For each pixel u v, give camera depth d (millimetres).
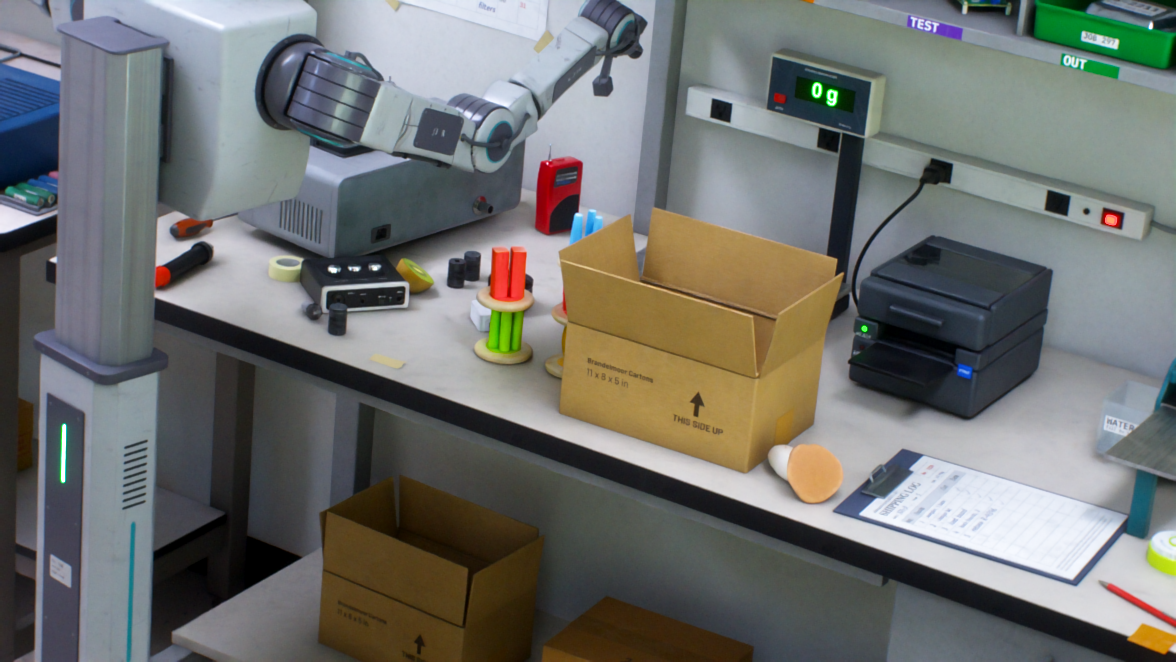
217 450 4959
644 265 3874
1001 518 3578
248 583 5148
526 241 4348
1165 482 3734
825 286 3670
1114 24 3647
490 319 3916
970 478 3681
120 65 3585
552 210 4366
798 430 3763
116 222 3661
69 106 3658
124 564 3835
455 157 3848
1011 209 4132
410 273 4081
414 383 3817
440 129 3800
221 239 4244
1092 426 3883
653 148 4364
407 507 4660
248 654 4528
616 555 4688
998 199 4097
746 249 3793
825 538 3515
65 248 3729
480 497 4810
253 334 3933
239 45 3603
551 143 4538
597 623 4406
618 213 4504
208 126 3638
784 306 3780
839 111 4086
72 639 3880
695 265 3836
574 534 4723
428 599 4420
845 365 4006
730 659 4338
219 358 4899
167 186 3724
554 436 3701
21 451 5048
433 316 4040
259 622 4628
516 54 4528
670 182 4436
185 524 4926
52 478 3832
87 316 3727
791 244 4348
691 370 3643
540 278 4211
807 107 4113
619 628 4397
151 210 3690
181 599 5096
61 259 3741
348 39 4701
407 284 4042
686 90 4376
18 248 4303
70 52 3632
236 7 3663
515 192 4416
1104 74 3651
